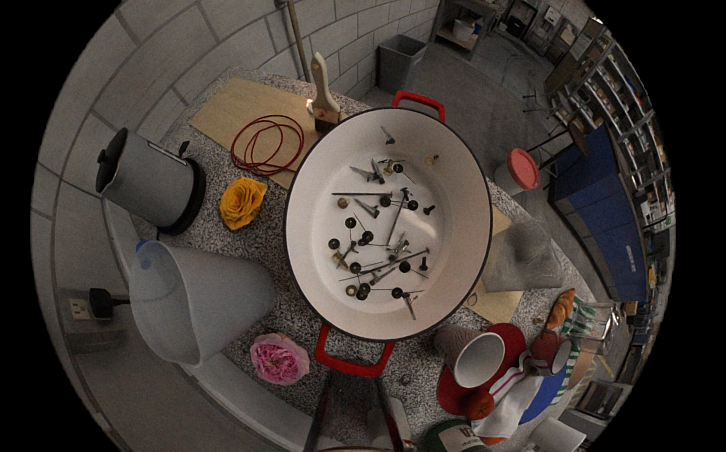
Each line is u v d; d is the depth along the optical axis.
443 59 1.633
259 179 0.350
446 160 0.287
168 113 0.370
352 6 0.611
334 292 0.293
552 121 1.507
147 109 0.290
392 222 0.319
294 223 0.240
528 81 1.669
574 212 1.013
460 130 1.401
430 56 1.636
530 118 1.482
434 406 0.258
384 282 0.301
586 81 0.665
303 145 0.359
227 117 0.385
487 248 0.207
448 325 0.286
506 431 0.167
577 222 1.041
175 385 0.147
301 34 0.579
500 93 1.540
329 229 0.318
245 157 0.355
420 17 1.140
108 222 0.248
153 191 0.224
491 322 0.287
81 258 0.108
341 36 0.762
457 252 0.274
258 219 0.334
